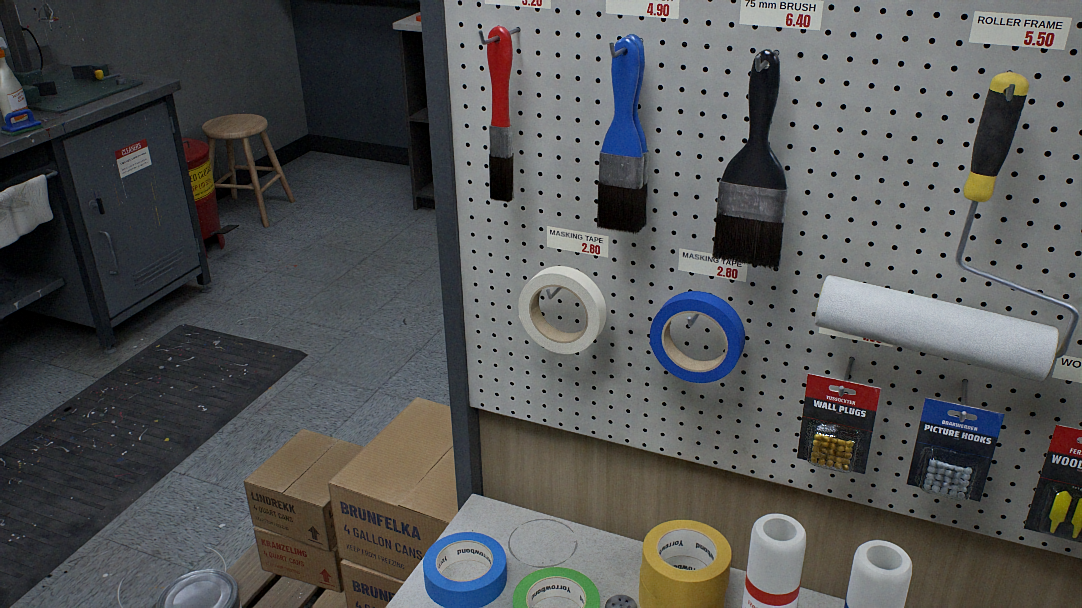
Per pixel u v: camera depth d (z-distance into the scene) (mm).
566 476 1469
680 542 1306
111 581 2533
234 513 2761
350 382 3350
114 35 4049
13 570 2558
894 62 980
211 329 3686
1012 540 1174
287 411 3202
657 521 1435
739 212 1054
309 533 2252
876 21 969
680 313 1146
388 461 2083
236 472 2925
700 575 1220
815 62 1012
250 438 3074
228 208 4721
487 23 1145
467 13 1150
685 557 1322
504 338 1355
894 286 1088
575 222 1221
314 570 2317
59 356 3528
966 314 986
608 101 1127
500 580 1314
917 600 1309
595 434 1368
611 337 1280
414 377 3372
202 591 2075
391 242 4351
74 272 3397
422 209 4677
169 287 3744
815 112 1035
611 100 1125
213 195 4198
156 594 2491
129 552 2628
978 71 952
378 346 3559
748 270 1153
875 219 1062
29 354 3543
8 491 2843
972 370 1096
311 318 3750
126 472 2914
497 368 1386
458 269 1324
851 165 1046
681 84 1082
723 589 1247
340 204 4746
